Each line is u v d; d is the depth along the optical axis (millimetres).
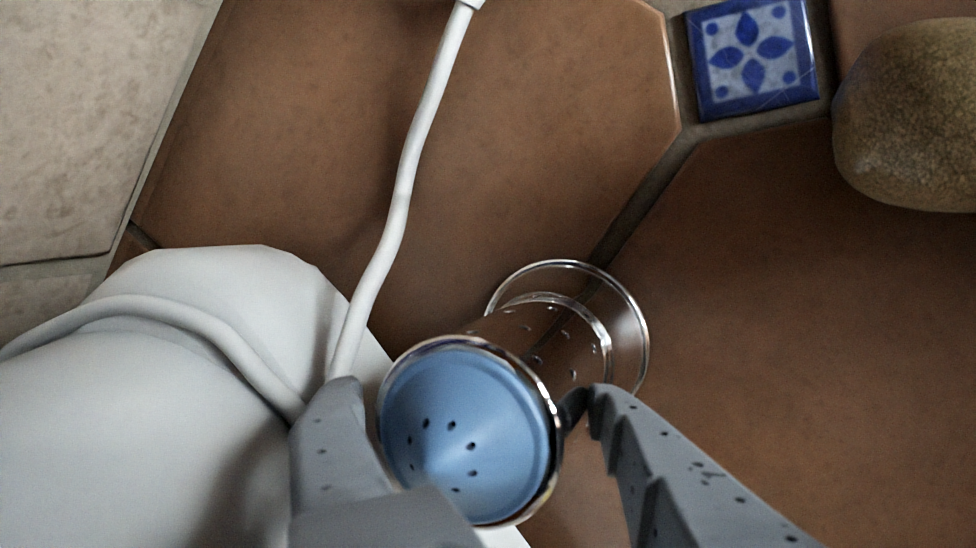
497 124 189
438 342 118
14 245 206
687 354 179
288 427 148
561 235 187
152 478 123
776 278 168
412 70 196
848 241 160
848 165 131
